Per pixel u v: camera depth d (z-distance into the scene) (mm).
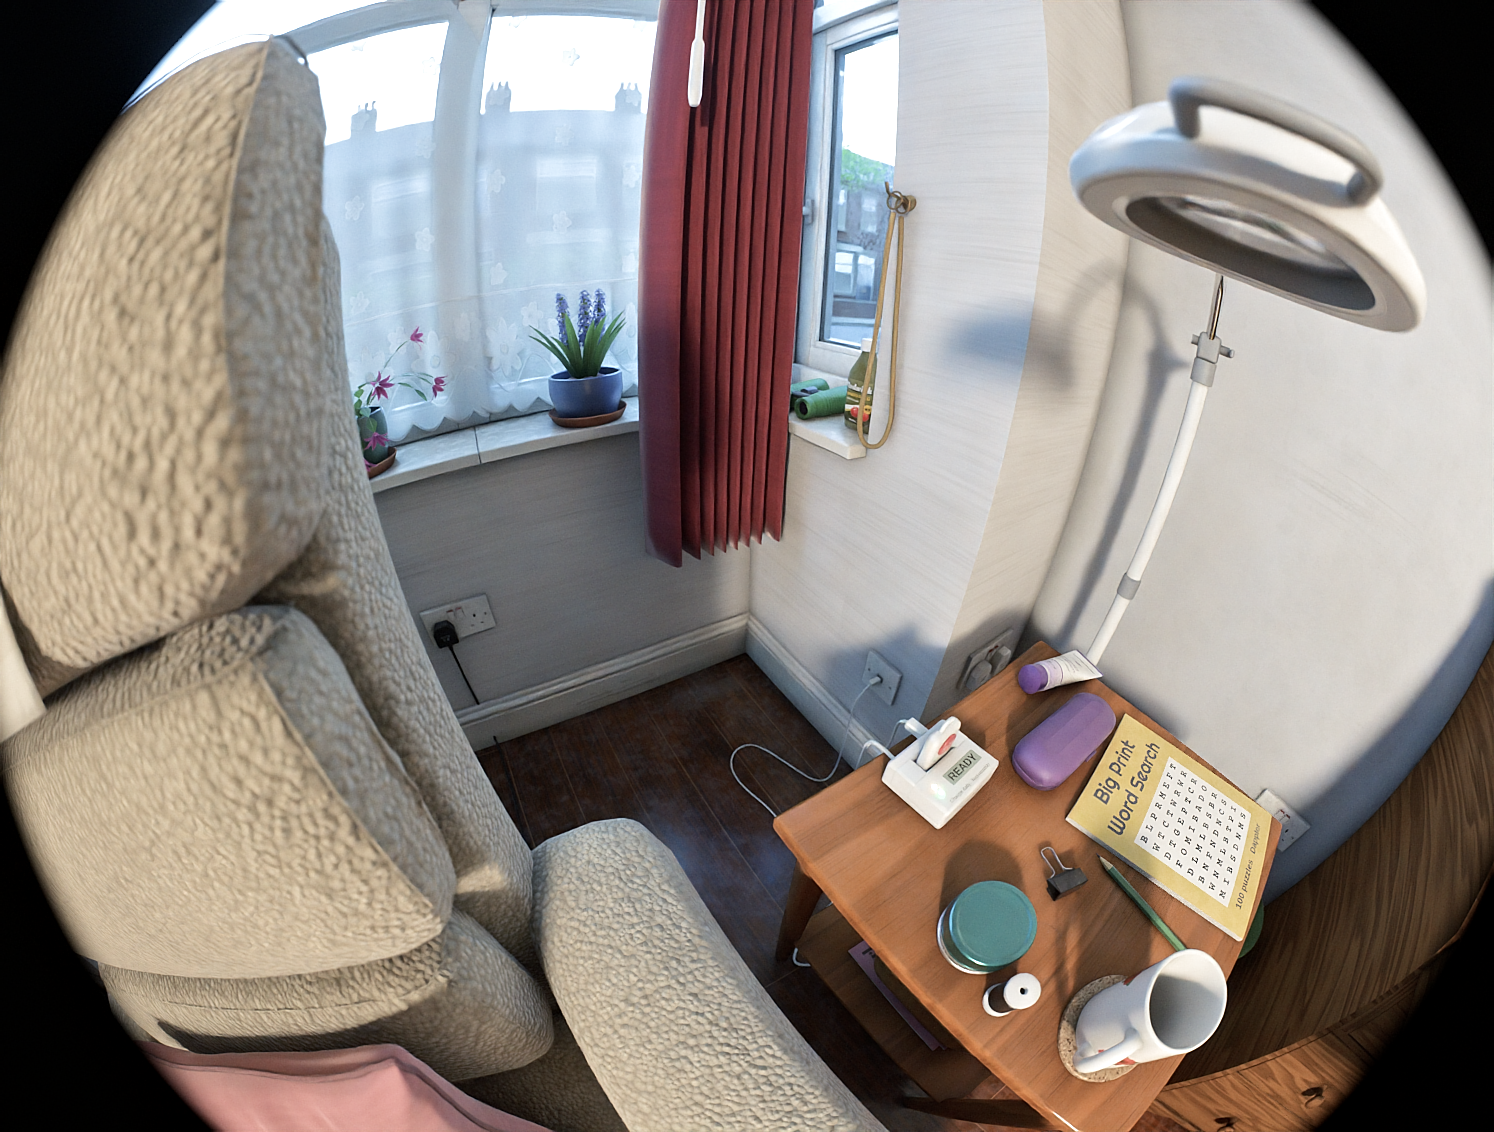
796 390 929
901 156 518
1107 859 329
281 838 98
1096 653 679
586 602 1044
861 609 924
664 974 238
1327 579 399
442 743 227
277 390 82
